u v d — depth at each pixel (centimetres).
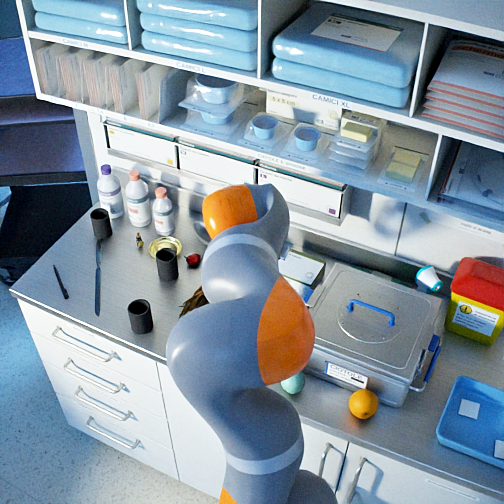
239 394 94.4
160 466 218.5
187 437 190.8
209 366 89.0
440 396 153.2
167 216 190.1
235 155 172.1
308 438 157.6
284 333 88.3
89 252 190.3
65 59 150.6
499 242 158.9
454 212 127.5
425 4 106.1
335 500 113.7
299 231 188.0
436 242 168.9
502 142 112.8
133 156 190.0
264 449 96.6
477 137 114.1
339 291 161.2
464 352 162.9
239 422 95.1
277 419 97.5
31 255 290.5
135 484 229.9
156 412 189.1
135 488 228.7
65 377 205.1
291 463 99.8
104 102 156.4
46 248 293.9
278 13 126.0
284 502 103.0
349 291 161.2
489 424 146.8
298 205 173.4
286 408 99.9
